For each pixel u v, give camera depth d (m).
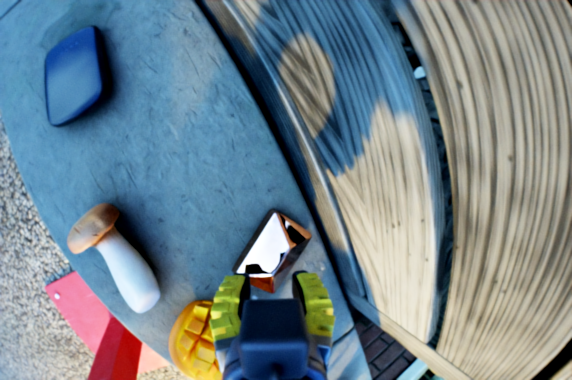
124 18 0.112
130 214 0.169
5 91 0.076
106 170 0.152
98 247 0.136
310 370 0.071
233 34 0.149
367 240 0.174
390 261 0.156
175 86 0.155
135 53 0.131
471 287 0.082
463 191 0.069
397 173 0.105
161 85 0.150
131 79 0.139
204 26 0.144
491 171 0.050
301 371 0.060
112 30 0.113
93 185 0.151
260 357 0.058
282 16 0.093
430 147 0.082
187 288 0.203
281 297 0.243
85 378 0.598
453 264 0.092
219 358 0.091
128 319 0.188
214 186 0.189
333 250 0.257
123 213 0.167
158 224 0.180
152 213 0.176
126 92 0.141
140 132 0.155
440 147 0.106
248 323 0.066
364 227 0.168
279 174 0.207
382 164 0.112
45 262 0.476
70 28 0.090
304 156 0.192
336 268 0.282
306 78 0.121
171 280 0.196
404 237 0.126
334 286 0.268
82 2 0.081
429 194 0.090
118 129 0.147
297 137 0.182
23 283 0.442
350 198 0.164
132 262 0.152
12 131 0.097
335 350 0.311
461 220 0.076
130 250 0.155
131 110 0.147
